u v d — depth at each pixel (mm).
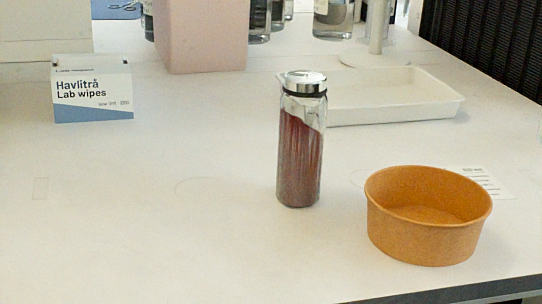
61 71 1061
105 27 1625
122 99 1084
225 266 730
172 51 1298
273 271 726
